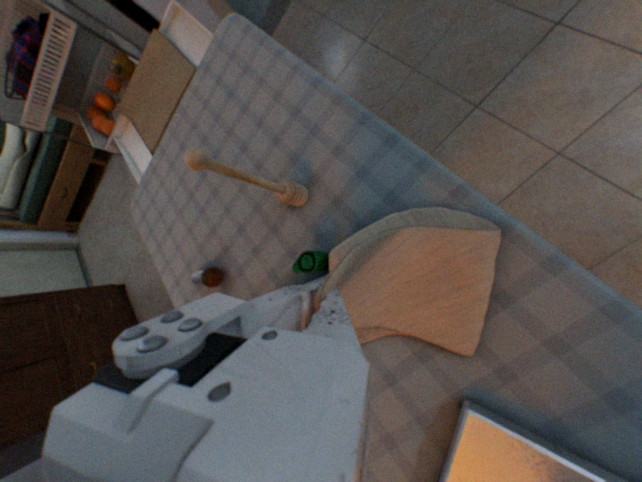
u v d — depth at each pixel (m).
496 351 0.144
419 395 0.163
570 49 0.765
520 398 0.138
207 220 0.281
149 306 1.903
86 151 2.187
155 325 0.069
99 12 0.982
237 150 0.261
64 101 1.103
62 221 2.496
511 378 0.140
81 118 1.099
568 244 0.746
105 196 2.378
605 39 0.729
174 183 0.317
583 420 0.126
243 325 0.082
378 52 1.071
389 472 0.171
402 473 0.166
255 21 1.457
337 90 0.206
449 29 0.935
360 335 0.180
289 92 0.229
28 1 0.839
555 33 0.784
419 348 0.164
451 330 0.150
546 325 0.134
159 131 0.364
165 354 0.057
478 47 0.885
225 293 0.260
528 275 0.138
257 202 0.243
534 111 0.800
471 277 0.141
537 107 0.797
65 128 2.008
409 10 1.013
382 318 0.168
